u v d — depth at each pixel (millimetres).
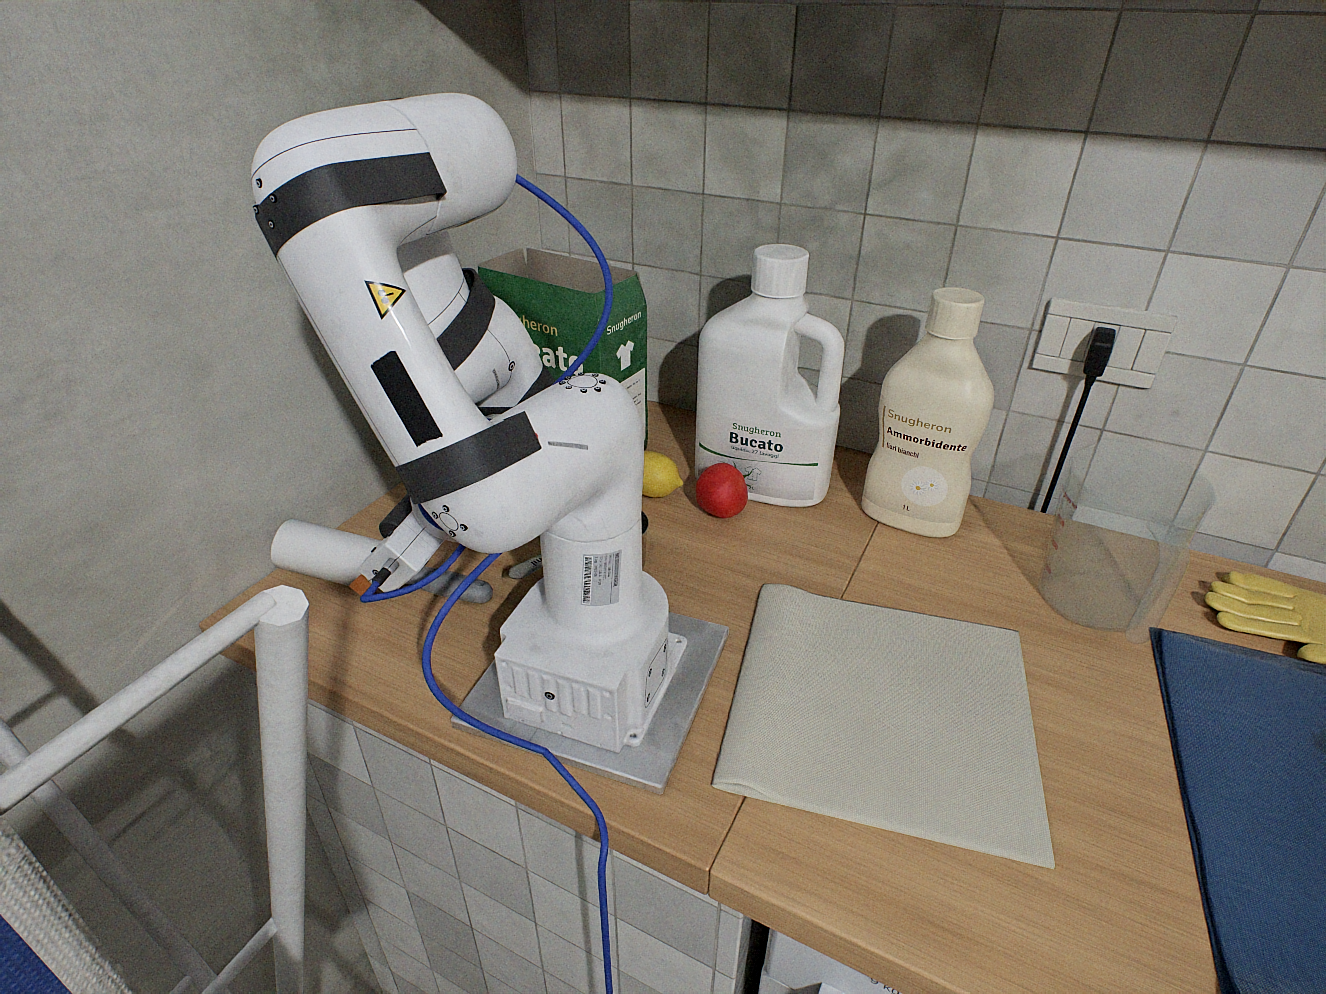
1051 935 522
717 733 659
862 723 663
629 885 688
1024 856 564
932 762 631
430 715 674
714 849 573
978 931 524
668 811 598
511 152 514
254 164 428
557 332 902
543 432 494
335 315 434
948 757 635
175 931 563
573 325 884
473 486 456
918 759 633
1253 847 568
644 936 724
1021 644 745
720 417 897
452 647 741
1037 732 660
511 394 668
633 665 605
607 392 541
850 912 534
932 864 563
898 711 674
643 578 691
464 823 784
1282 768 624
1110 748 646
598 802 605
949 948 515
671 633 733
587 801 597
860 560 851
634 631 635
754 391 861
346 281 424
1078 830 585
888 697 686
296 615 214
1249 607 766
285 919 362
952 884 551
